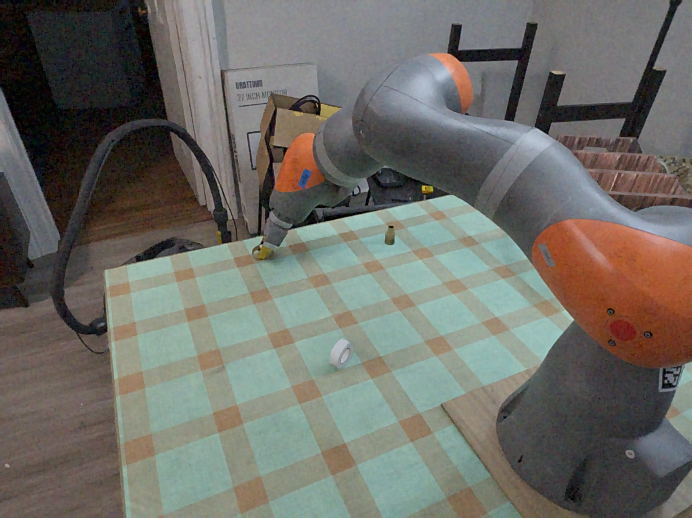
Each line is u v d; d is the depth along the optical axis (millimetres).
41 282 2244
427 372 931
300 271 1180
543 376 718
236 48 2272
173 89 2661
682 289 484
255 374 916
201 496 724
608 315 517
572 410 663
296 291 1118
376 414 850
